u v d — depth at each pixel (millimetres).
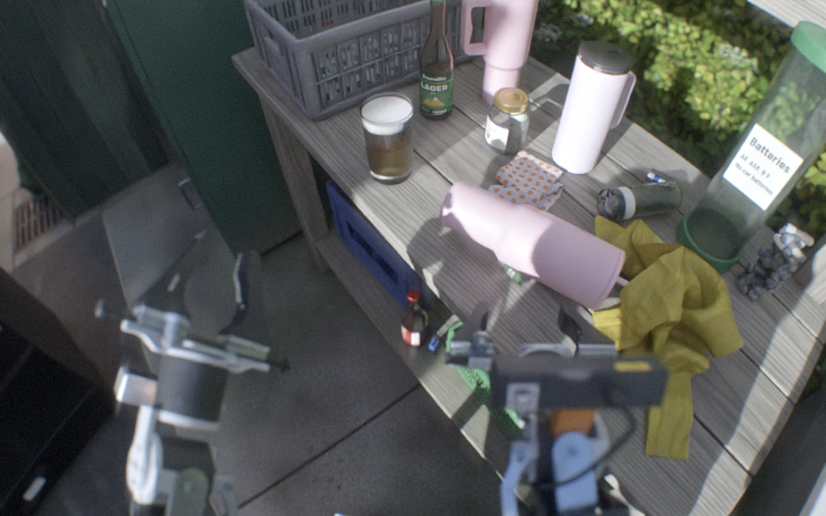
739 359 511
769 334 530
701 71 1354
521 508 1095
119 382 316
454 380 1181
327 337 1455
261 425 1273
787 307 556
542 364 279
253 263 371
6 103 1201
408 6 703
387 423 1291
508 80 744
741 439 448
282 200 1481
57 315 1458
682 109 1399
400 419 1299
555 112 799
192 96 1010
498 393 272
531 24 656
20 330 864
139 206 1796
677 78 1352
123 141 1702
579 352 411
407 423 1292
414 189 677
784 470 437
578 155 666
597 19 1610
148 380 325
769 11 409
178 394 288
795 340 522
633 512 506
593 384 270
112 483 1116
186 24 870
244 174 1297
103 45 1367
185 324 305
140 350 1397
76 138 1526
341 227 1372
